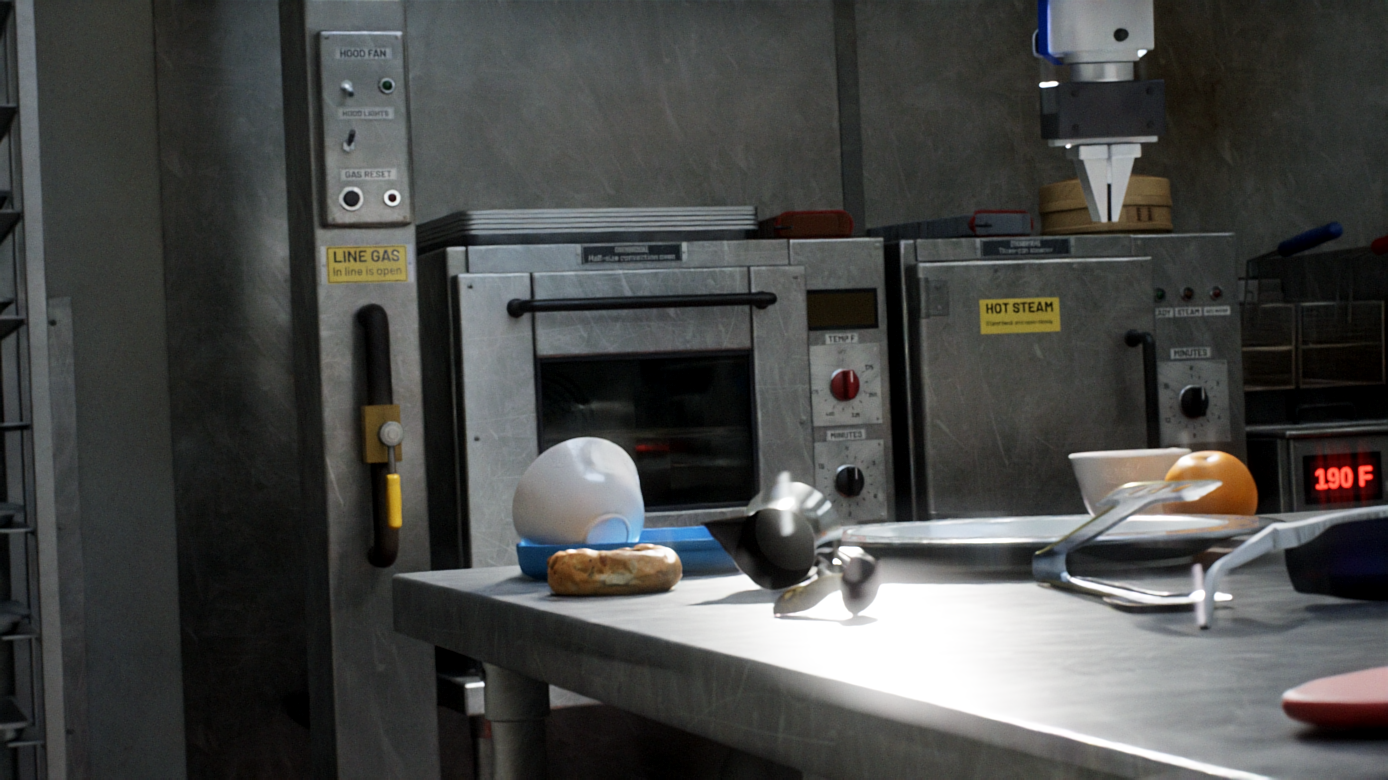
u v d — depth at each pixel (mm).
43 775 3893
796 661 1135
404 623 1869
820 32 4374
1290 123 4690
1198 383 3755
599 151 4230
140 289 3970
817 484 3542
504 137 4175
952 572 1651
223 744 3987
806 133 4359
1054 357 3620
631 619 1402
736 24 4321
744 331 3465
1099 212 2064
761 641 1237
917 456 3578
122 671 3942
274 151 4044
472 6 4163
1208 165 4628
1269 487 3782
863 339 3574
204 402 3994
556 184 4203
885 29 4416
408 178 3271
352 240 3278
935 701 963
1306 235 3836
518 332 3356
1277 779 738
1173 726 862
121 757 3937
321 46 3238
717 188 4300
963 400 3569
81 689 3917
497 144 4170
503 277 3351
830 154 4373
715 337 3450
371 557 3250
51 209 3927
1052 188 3831
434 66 4138
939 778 951
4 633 3232
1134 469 1953
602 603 1527
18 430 3438
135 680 3948
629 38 4255
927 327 3553
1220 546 1785
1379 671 880
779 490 1587
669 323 3428
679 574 1610
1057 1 2040
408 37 4125
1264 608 1288
